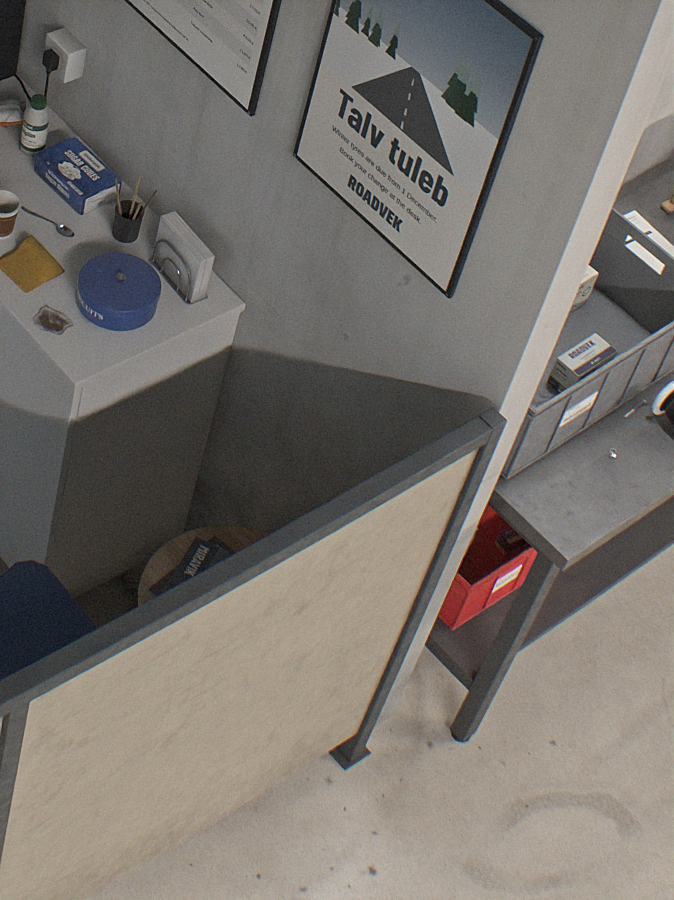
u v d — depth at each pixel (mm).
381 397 3745
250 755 3697
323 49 3549
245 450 4200
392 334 3658
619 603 4579
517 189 3262
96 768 3226
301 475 4053
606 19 2984
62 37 4235
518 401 3502
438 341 3553
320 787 4063
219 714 3437
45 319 3898
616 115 3027
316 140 3645
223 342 4081
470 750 4189
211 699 3363
